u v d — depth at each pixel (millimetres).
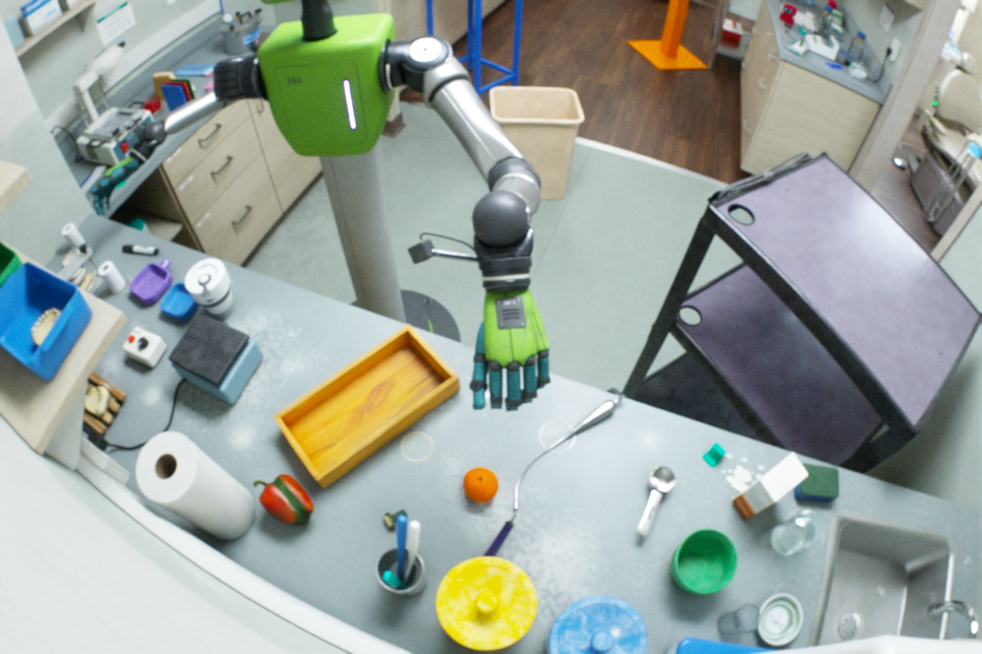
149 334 986
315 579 778
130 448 877
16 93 842
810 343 1334
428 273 2304
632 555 814
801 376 1273
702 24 4172
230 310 1063
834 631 824
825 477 848
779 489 752
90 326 569
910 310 929
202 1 1872
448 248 2387
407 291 2188
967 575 713
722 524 839
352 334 1049
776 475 766
